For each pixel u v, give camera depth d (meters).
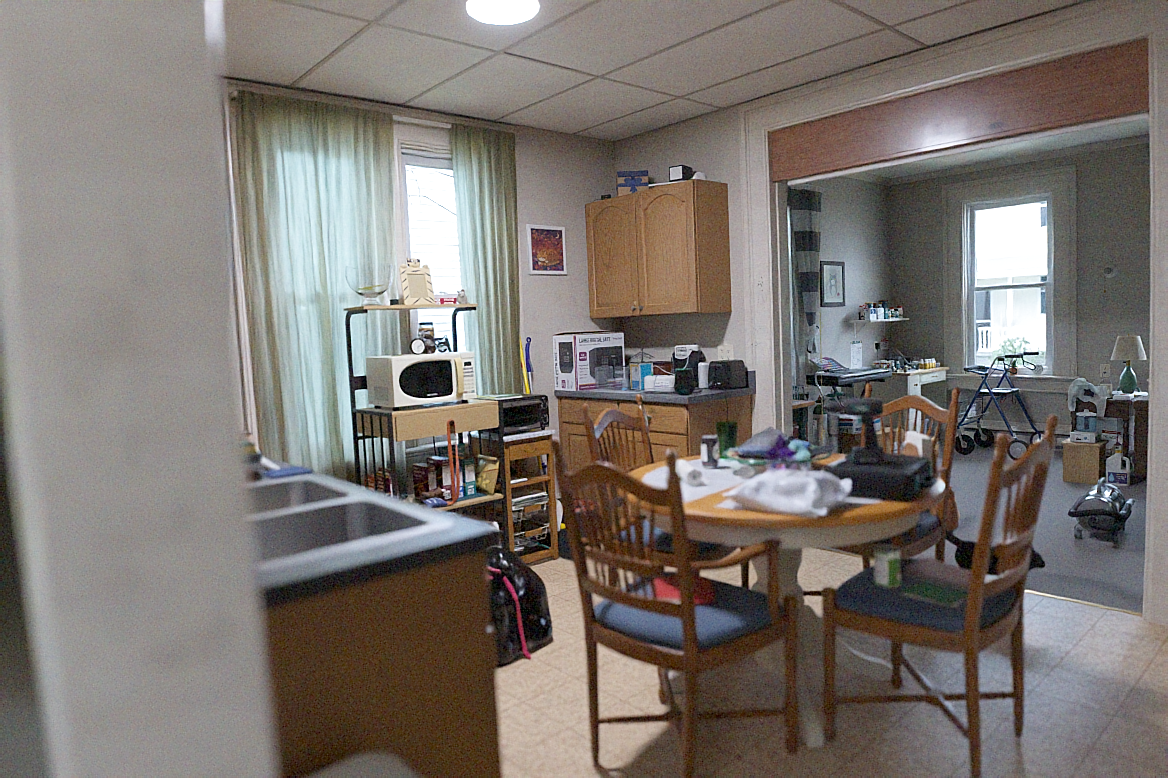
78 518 0.620
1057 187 6.480
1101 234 6.271
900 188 7.577
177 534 0.672
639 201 4.540
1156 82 2.799
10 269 0.586
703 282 4.298
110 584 0.637
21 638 1.033
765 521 2.071
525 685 2.742
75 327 0.614
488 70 3.569
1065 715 2.327
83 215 0.615
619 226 4.690
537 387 4.728
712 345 4.613
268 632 1.227
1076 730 2.237
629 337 5.154
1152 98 2.818
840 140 3.874
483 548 1.481
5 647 1.020
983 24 3.202
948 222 7.224
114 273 0.632
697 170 4.580
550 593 3.698
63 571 0.613
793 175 4.093
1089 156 6.282
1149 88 2.824
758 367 4.349
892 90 3.602
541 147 4.689
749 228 4.308
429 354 3.712
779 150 4.156
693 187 4.228
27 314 0.592
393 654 1.380
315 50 3.196
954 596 2.093
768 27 3.181
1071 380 6.523
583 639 3.130
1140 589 3.321
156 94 0.648
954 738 2.245
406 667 1.399
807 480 2.097
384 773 1.265
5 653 1.020
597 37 3.222
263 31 2.959
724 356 4.543
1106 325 6.304
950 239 7.230
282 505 2.097
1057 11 3.025
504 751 2.309
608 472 1.942
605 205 4.768
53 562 0.608
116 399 0.636
